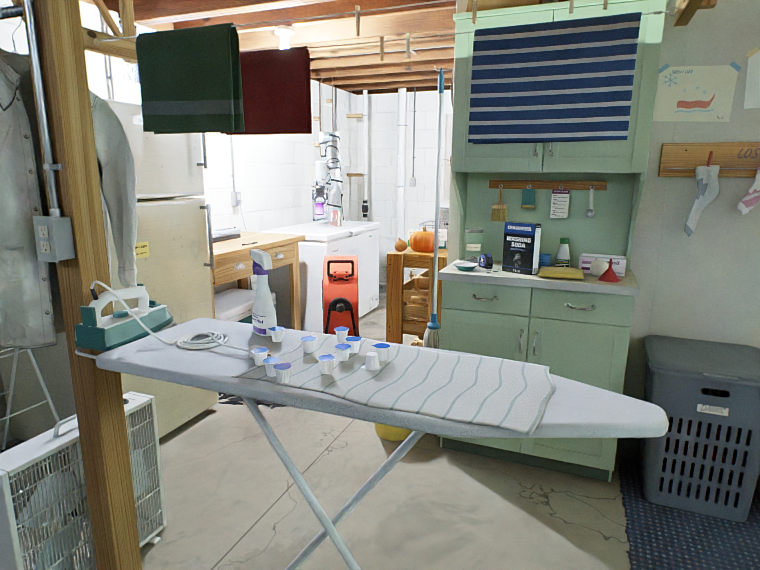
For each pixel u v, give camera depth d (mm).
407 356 1215
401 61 4164
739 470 1942
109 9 3009
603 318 2059
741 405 1885
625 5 1892
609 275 2069
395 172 5983
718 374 1876
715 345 2161
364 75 5119
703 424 1952
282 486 2208
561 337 2143
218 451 2481
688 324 2284
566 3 1956
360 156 6110
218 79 1714
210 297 2772
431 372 1119
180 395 2621
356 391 1018
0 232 1315
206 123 1765
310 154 5088
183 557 1799
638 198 2103
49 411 2378
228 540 1883
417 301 2822
